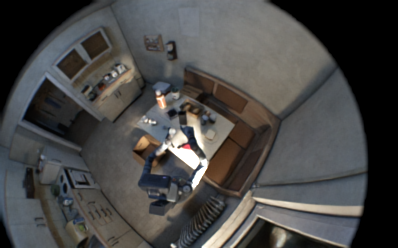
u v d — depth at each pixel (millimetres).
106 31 601
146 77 2268
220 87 1272
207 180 1498
